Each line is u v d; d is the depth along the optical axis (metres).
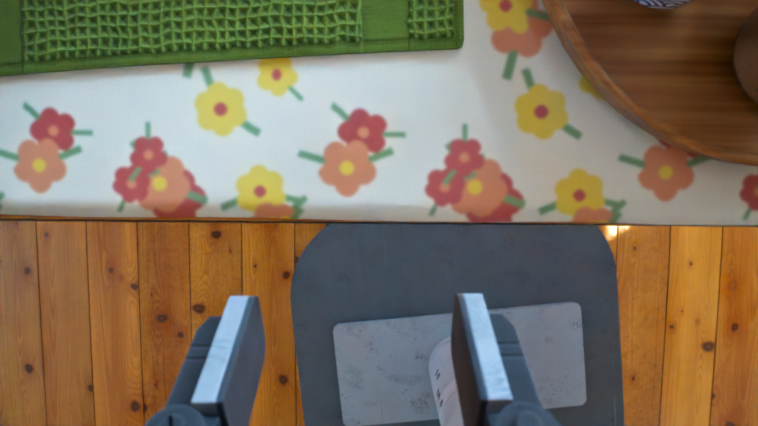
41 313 1.054
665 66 0.305
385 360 0.731
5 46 0.316
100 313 1.051
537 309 0.722
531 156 0.318
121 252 1.041
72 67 0.316
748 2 0.301
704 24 0.302
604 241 0.723
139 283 1.045
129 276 1.044
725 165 0.316
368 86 0.317
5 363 1.063
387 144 0.319
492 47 0.314
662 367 1.041
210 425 0.104
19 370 1.064
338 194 0.321
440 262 0.729
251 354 0.130
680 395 1.042
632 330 1.033
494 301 0.732
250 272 1.039
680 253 1.020
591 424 0.743
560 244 0.724
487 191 0.320
